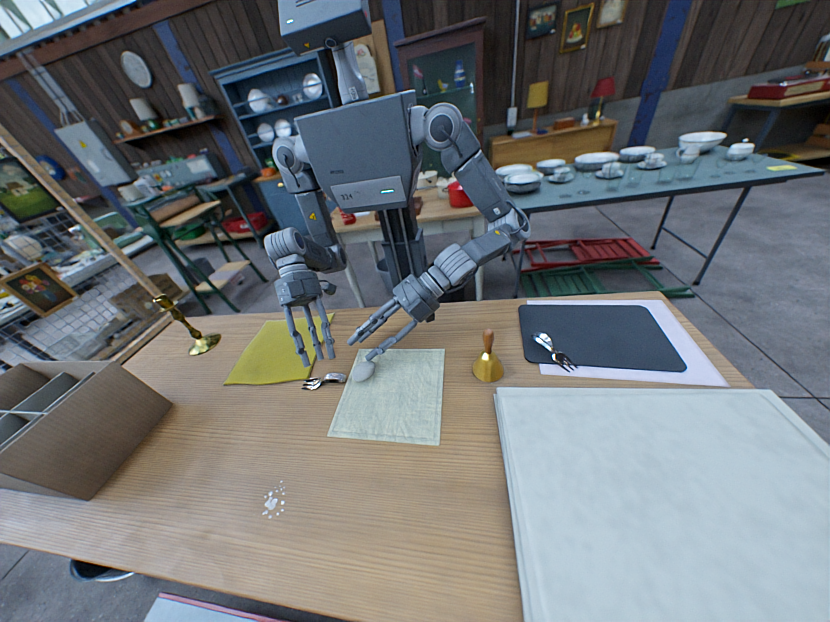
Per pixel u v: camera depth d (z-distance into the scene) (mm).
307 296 594
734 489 340
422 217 1619
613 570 306
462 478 425
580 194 1528
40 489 481
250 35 2889
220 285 2496
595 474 378
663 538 318
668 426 407
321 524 412
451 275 554
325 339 618
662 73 2659
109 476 539
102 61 3222
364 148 684
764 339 1419
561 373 534
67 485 482
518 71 2793
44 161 4096
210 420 603
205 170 3723
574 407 455
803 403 1162
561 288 1964
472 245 595
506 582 330
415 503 411
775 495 329
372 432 510
